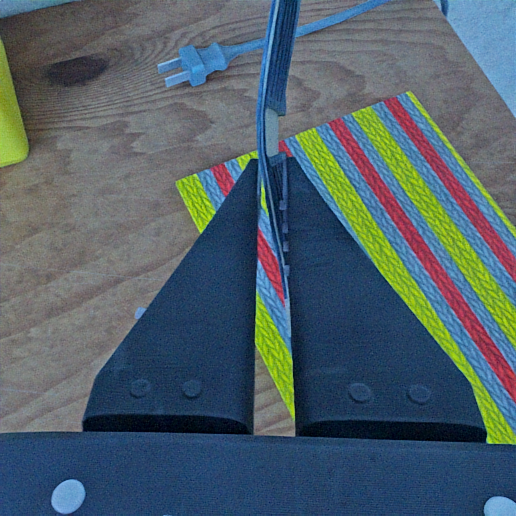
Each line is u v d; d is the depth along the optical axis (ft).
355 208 0.974
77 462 0.298
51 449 0.306
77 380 0.851
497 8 1.761
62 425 0.823
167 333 0.390
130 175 1.008
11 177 1.000
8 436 0.321
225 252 0.468
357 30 1.169
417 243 0.948
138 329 0.399
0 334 0.879
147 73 1.108
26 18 1.162
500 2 1.738
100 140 1.038
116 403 0.346
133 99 1.080
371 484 0.273
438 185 0.997
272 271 0.920
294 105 1.083
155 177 1.008
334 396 0.335
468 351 0.870
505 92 2.326
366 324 0.381
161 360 0.369
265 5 1.194
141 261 0.937
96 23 1.161
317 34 1.162
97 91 1.086
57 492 0.282
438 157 1.023
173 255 0.943
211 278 0.439
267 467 0.285
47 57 1.119
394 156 1.021
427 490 0.268
